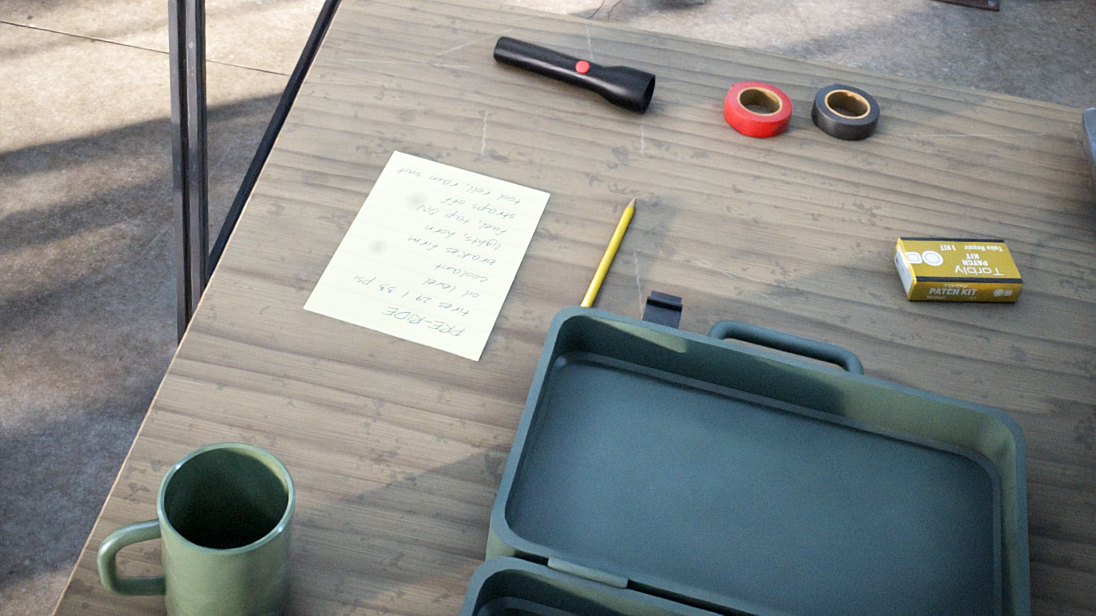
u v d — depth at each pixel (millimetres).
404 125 1401
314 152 1359
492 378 1170
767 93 1463
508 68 1484
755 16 3135
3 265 2392
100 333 2300
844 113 1476
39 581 1961
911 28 3153
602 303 1244
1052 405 1201
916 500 1106
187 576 935
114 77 2787
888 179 1403
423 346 1189
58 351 2265
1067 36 3183
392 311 1214
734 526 1073
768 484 1105
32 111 2691
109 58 2830
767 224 1339
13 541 2004
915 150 1441
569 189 1351
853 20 3157
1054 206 1394
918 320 1262
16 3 2938
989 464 1135
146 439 1095
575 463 1104
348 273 1243
